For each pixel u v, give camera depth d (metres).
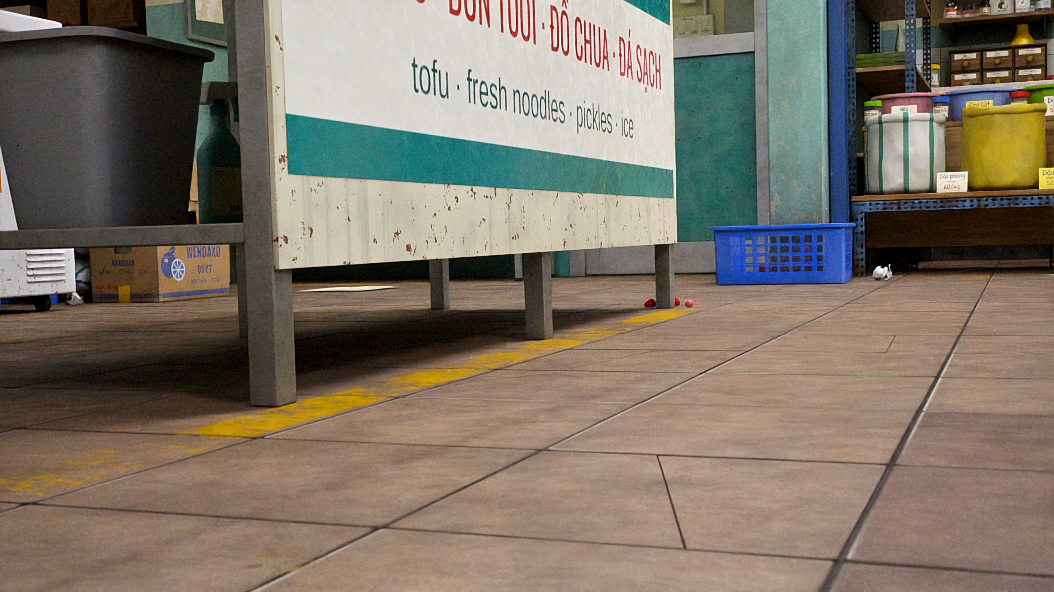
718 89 5.169
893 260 6.307
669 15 2.998
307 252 1.470
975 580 0.667
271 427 1.272
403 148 1.700
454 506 0.881
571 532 0.796
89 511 0.900
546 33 2.218
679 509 0.853
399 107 1.690
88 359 2.099
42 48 1.682
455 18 1.860
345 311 3.287
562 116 2.293
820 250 4.413
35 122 1.705
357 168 1.582
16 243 1.556
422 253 1.753
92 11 7.833
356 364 1.891
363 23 1.599
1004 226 4.713
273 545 0.783
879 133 4.593
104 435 1.258
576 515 0.844
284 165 1.426
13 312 3.709
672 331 2.349
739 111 5.142
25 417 1.409
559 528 0.808
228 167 2.183
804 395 1.410
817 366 1.696
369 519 0.848
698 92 5.201
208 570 0.728
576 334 2.338
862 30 5.895
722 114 5.169
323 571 0.718
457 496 0.915
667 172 2.974
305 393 1.554
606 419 1.279
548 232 2.222
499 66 2.016
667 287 3.031
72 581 0.714
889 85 5.800
